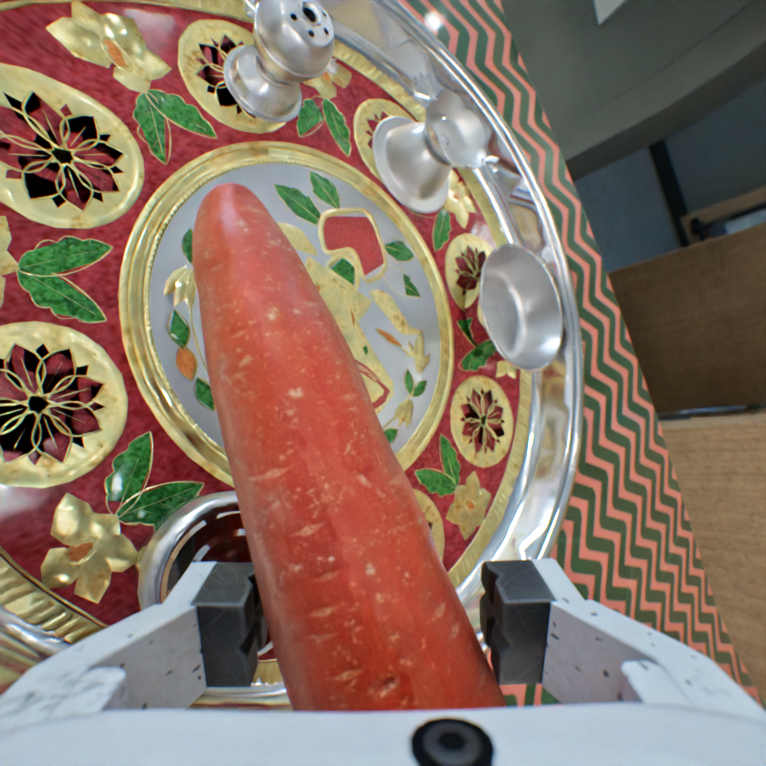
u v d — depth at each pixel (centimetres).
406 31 19.1
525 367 21.6
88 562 12.0
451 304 21.6
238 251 8.5
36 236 12.2
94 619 11.9
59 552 11.7
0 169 11.9
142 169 14.0
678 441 47.3
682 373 160.6
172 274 14.3
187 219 14.8
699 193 236.4
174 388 14.0
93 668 6.3
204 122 15.4
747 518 45.4
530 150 27.5
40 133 12.5
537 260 22.7
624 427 30.3
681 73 62.6
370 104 20.0
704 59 61.0
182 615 7.6
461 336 21.8
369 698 7.0
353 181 19.0
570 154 77.5
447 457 20.3
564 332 23.8
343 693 7.0
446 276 21.6
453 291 21.8
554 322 23.5
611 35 66.0
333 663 7.1
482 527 21.0
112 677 6.0
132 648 6.8
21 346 11.7
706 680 6.0
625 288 157.6
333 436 7.9
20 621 10.9
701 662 6.3
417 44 19.6
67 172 12.8
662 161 246.7
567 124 75.5
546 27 71.1
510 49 27.9
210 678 8.2
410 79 21.0
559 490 21.4
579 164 94.8
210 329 8.4
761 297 131.5
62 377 12.2
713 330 145.6
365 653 7.1
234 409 8.0
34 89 12.6
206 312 8.5
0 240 11.7
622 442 29.9
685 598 33.6
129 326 13.4
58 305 12.3
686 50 61.7
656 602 30.7
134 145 13.9
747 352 142.1
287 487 7.6
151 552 11.2
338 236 18.2
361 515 7.6
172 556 11.2
